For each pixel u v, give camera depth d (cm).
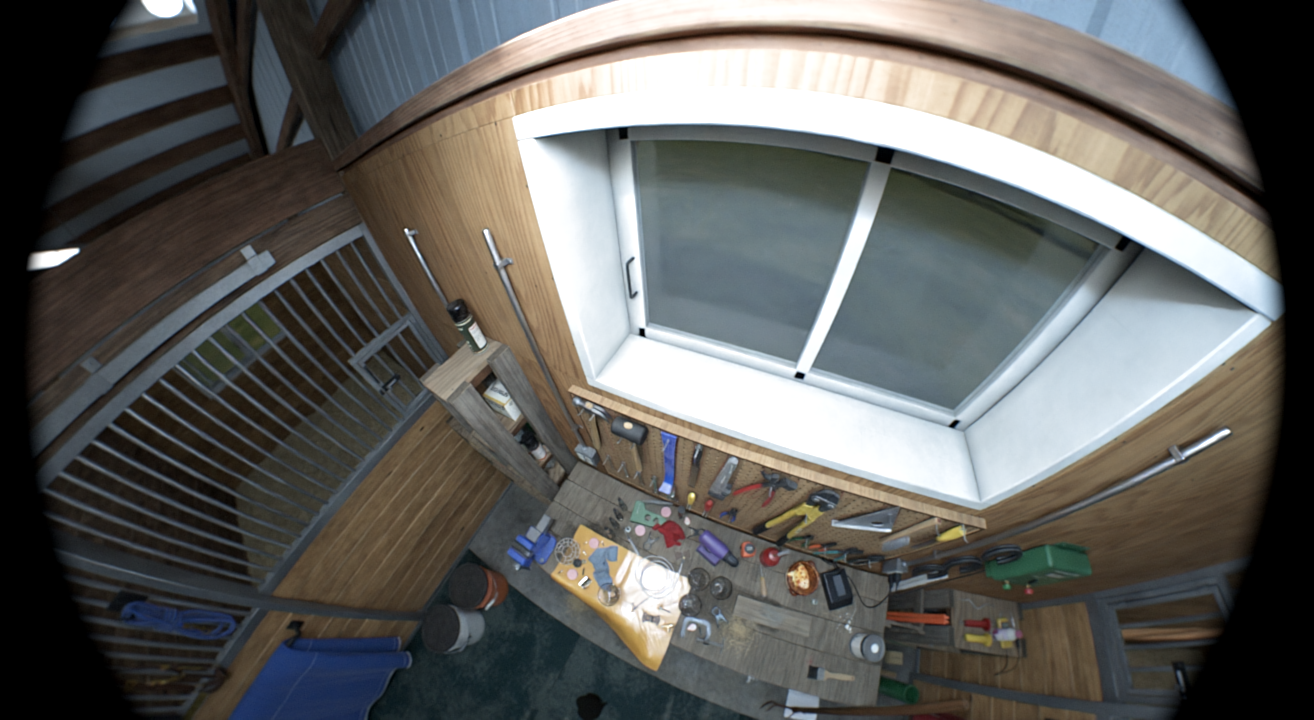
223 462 160.2
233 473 52.8
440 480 157.4
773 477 66.9
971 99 14.1
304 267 70.1
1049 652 43.2
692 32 21.4
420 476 142.4
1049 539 38.4
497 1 33.7
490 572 158.7
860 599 91.9
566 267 55.0
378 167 58.0
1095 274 22.7
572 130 34.0
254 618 47.9
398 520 129.3
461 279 77.6
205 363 43.7
